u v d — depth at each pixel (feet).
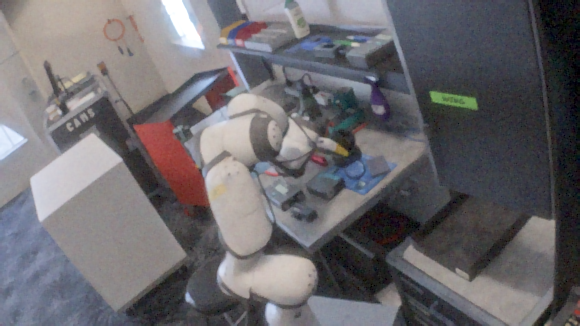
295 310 3.389
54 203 7.987
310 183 5.282
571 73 2.193
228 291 3.454
